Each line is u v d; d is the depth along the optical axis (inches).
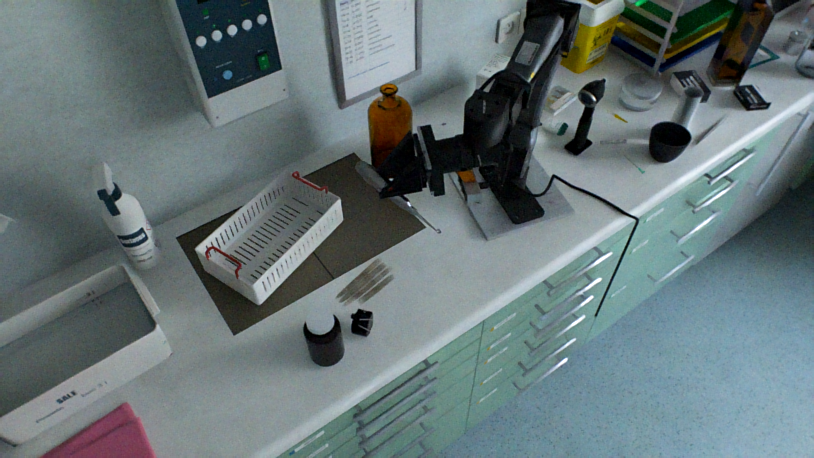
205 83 40.96
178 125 46.19
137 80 41.91
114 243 49.75
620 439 73.40
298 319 45.01
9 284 46.29
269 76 43.74
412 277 47.35
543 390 77.66
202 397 41.11
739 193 74.15
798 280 88.16
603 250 56.88
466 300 45.88
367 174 38.21
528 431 74.21
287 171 51.07
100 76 40.19
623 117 59.51
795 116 68.71
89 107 41.11
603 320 74.30
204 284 47.14
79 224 46.58
